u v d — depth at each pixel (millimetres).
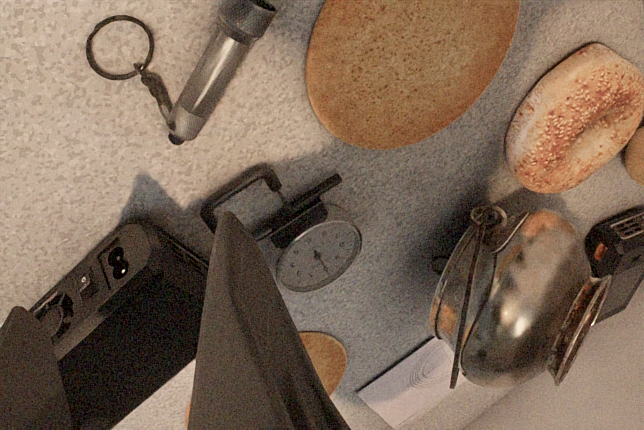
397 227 392
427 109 334
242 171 305
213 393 104
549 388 675
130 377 301
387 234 391
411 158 358
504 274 358
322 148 321
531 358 368
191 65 256
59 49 225
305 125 306
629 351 655
